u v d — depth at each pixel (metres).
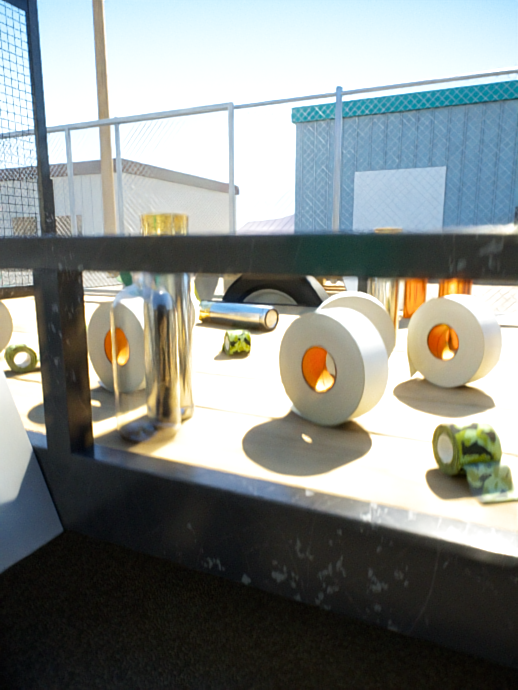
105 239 0.523
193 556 0.547
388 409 0.776
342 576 0.473
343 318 0.670
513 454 0.611
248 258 0.458
